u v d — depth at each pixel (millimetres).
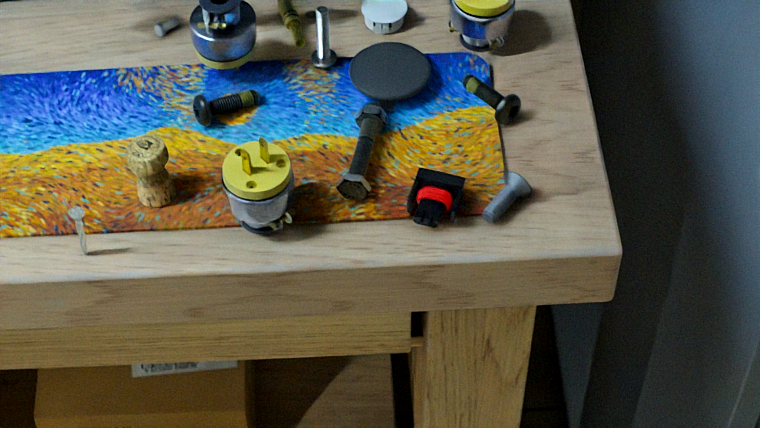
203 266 830
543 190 864
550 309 1908
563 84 918
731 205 1023
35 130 892
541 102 908
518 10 961
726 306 1047
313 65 925
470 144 883
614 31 1404
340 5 964
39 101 907
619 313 1448
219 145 883
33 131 891
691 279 1149
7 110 903
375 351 997
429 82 915
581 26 1581
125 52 938
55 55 937
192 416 1374
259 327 968
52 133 890
